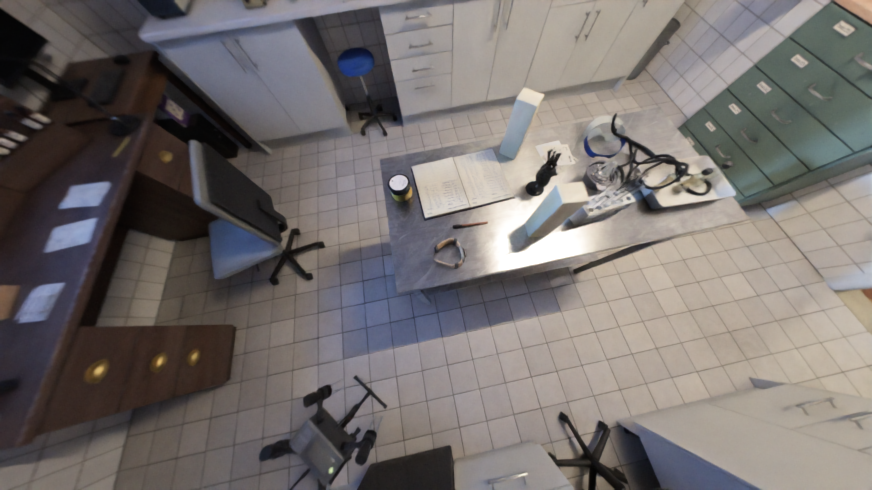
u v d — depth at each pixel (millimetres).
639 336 1381
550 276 1536
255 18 1182
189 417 1314
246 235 1213
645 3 1478
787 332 1359
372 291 1543
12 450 962
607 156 776
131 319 1407
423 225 721
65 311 796
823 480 645
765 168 1356
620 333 1391
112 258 1342
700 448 852
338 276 1592
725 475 743
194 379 1151
